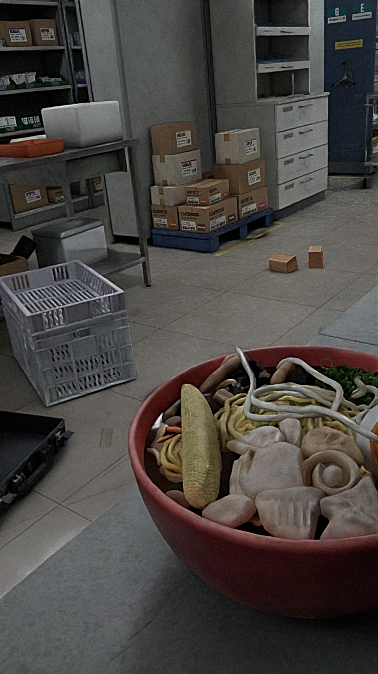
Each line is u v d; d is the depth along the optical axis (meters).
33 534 1.684
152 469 0.310
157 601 0.329
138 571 0.350
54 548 1.625
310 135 5.016
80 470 1.945
